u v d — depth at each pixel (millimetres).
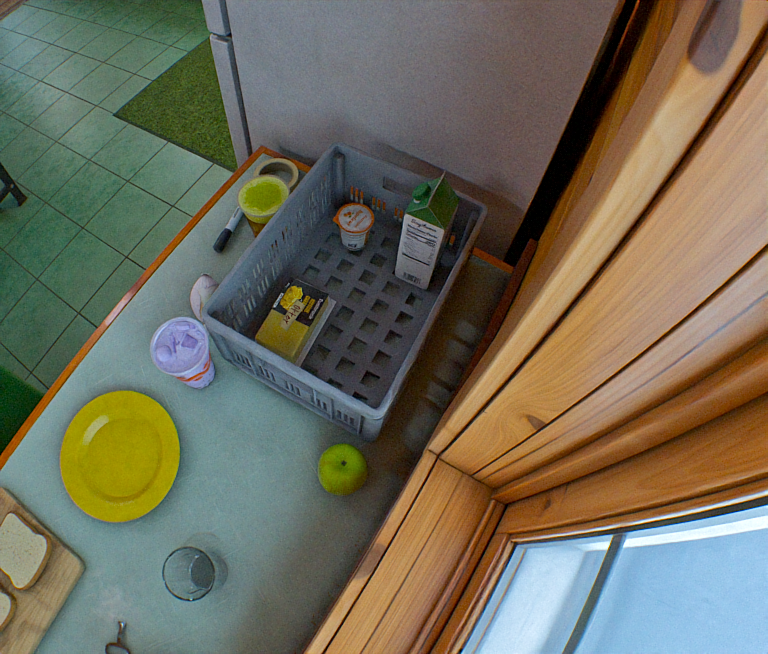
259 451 772
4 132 2413
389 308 884
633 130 172
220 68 1000
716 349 198
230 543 702
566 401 315
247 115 1091
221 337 731
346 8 722
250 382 827
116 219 2102
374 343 852
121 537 696
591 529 313
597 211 192
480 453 491
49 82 2617
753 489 166
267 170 1039
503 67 663
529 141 741
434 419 802
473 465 536
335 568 689
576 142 1275
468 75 708
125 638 621
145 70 2626
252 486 745
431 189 737
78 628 621
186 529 709
